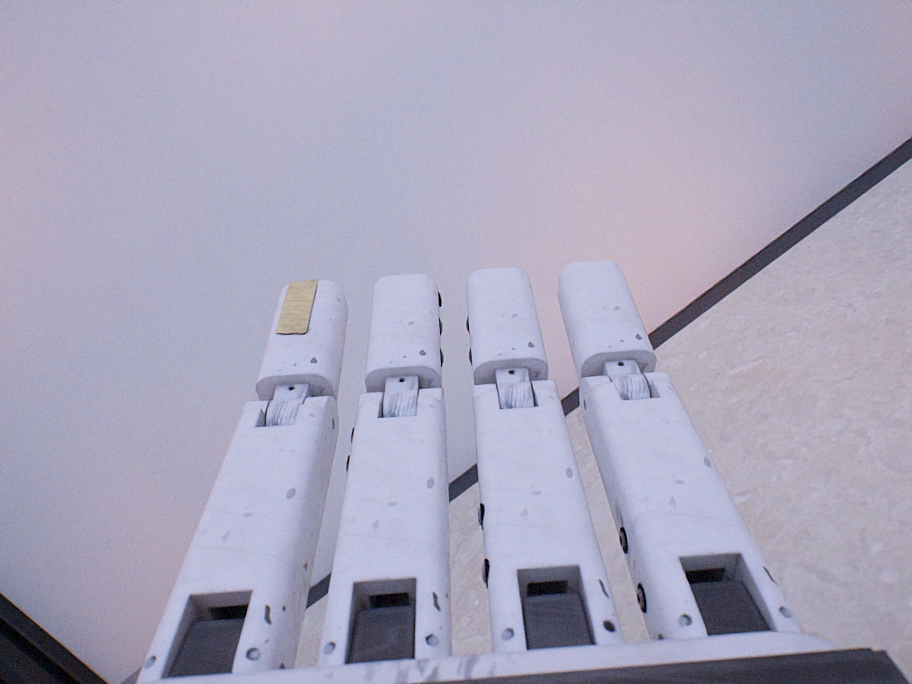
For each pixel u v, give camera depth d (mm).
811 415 282
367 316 453
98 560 491
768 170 441
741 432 304
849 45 423
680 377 385
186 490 480
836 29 420
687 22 415
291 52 408
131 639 510
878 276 333
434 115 422
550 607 74
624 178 438
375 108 419
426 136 425
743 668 53
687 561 77
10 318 442
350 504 86
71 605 499
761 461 279
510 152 430
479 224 441
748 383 333
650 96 425
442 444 97
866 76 428
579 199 440
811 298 358
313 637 431
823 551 222
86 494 477
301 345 117
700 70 423
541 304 457
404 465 92
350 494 88
